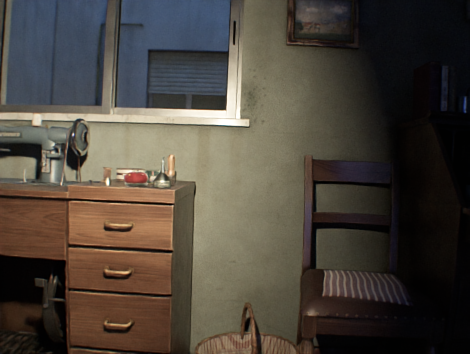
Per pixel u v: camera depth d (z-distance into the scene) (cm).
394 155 144.6
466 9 139.9
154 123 144.5
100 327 98.5
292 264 147.6
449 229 103.2
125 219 96.7
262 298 148.6
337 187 145.7
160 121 142.6
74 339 98.8
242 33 152.0
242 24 151.8
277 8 142.4
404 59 142.5
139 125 145.8
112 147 146.4
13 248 99.8
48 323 107.8
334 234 146.7
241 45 152.3
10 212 99.3
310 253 133.6
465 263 99.1
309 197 135.6
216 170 146.2
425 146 120.0
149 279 97.5
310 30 142.2
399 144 140.9
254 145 145.4
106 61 154.3
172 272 99.3
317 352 148.2
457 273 99.2
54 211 99.0
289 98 144.2
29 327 144.4
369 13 141.8
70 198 98.7
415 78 133.2
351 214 136.4
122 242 97.1
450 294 100.2
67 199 98.8
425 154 119.8
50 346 124.8
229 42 156.7
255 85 144.2
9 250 99.8
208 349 131.7
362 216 135.8
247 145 145.4
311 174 137.3
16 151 147.2
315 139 144.8
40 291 143.5
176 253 104.6
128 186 100.4
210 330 149.7
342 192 145.7
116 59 158.5
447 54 142.0
